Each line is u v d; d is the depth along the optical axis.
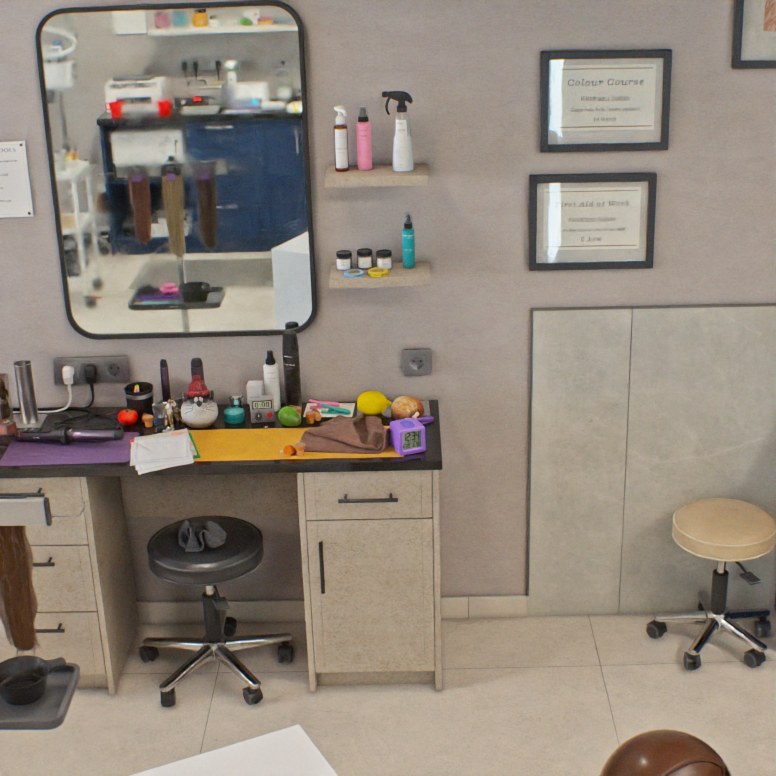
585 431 4.264
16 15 3.794
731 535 4.044
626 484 4.334
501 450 4.302
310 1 3.776
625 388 4.207
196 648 4.226
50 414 4.193
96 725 4.016
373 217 4.015
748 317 4.114
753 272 4.070
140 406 4.109
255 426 4.065
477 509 4.383
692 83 3.855
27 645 2.803
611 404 4.228
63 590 4.004
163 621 4.540
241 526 4.144
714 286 4.088
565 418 4.247
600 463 4.306
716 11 3.776
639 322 4.124
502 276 4.082
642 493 4.346
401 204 3.999
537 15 3.786
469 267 4.072
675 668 4.213
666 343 4.149
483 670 4.238
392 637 4.056
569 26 3.797
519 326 4.142
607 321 4.123
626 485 4.335
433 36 3.811
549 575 4.463
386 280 3.933
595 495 4.349
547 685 4.151
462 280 4.088
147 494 4.327
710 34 3.801
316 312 4.130
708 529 4.080
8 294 4.114
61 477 3.861
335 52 3.831
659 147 3.903
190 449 3.881
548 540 4.413
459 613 4.519
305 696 4.133
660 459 4.299
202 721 4.025
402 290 4.101
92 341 4.171
